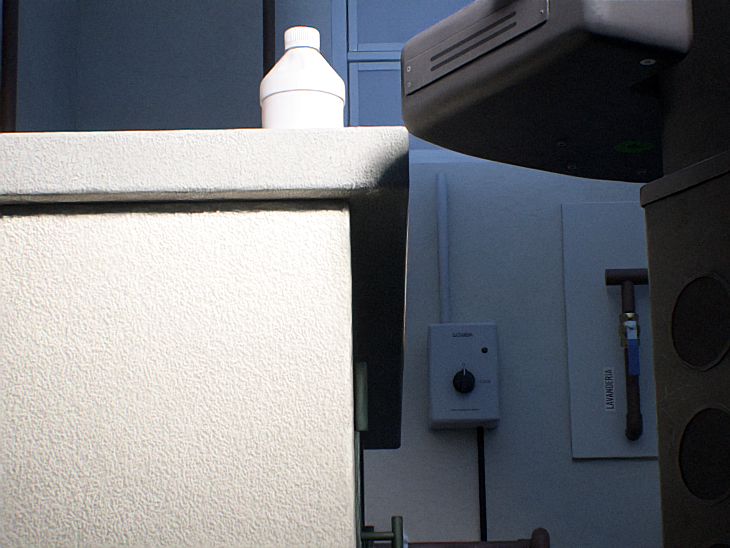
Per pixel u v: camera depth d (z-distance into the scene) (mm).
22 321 1739
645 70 1512
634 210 4101
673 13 1486
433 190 4127
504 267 4085
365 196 1761
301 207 1762
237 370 1726
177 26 4220
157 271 1749
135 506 1698
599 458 3986
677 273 1481
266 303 1741
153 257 1752
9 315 1740
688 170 1483
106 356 1730
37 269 1750
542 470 3981
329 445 1710
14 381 1725
